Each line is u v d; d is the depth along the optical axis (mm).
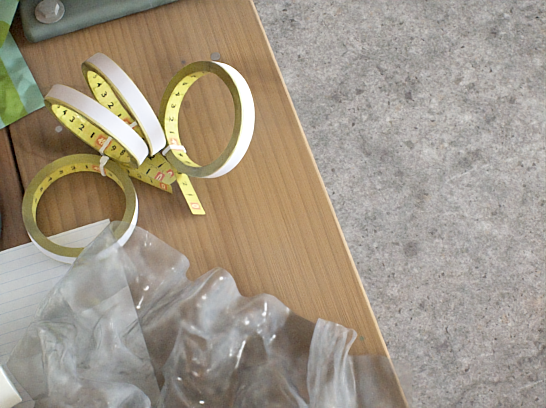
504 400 1795
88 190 930
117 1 985
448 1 2116
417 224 1930
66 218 920
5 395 777
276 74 968
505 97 2025
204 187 926
